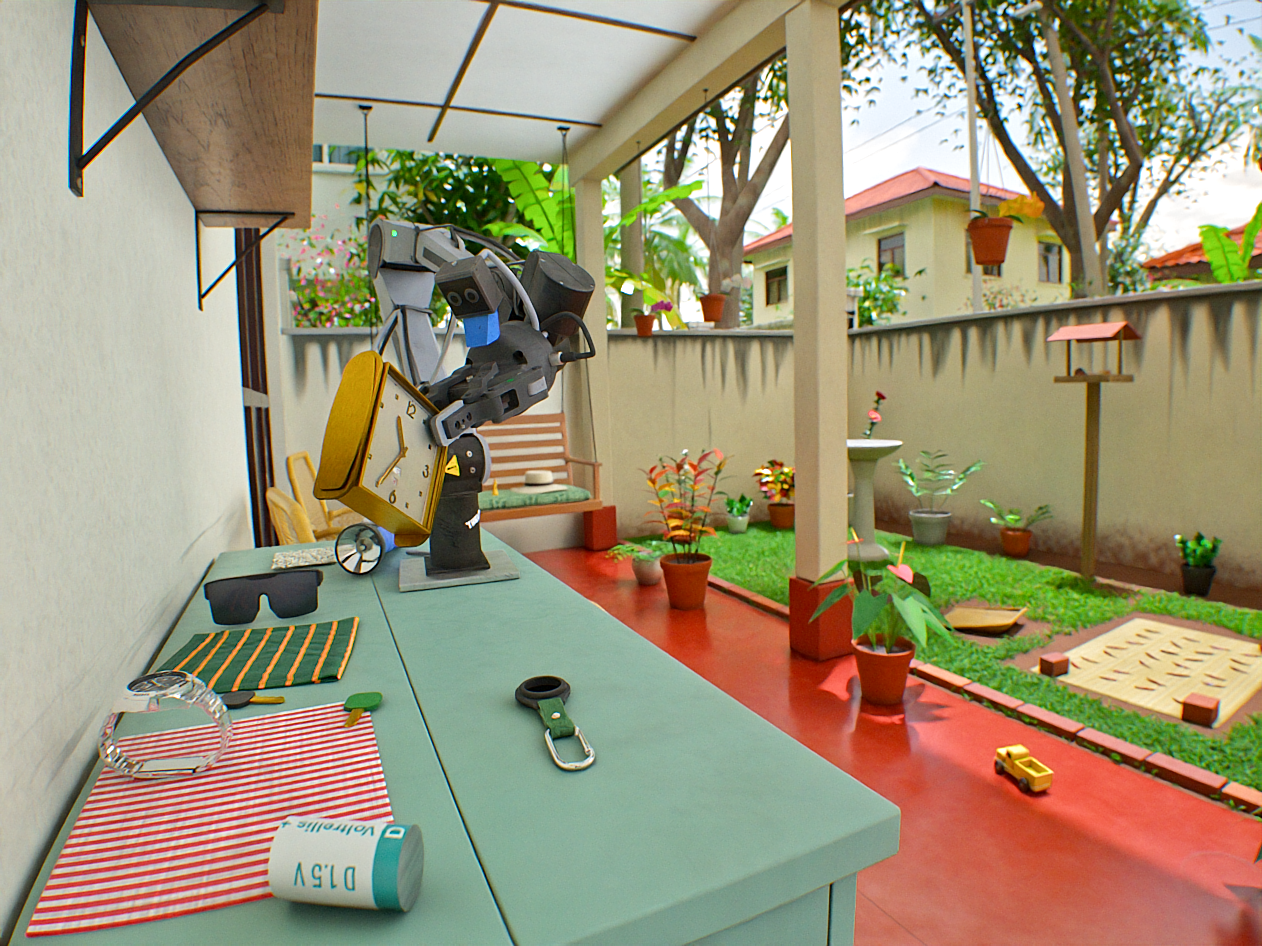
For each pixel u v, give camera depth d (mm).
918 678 2638
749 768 391
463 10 2995
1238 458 3407
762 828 335
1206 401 3545
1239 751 1852
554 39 3315
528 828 342
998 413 4827
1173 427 3727
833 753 2117
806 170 2730
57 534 401
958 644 2910
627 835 334
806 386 2830
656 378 5500
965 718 2285
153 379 706
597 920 276
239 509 1446
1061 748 2031
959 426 5144
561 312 637
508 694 504
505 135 4553
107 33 502
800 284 2819
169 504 750
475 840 333
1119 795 1749
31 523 361
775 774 384
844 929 355
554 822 346
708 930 295
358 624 678
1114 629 2989
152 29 510
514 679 531
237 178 898
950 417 5214
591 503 4314
